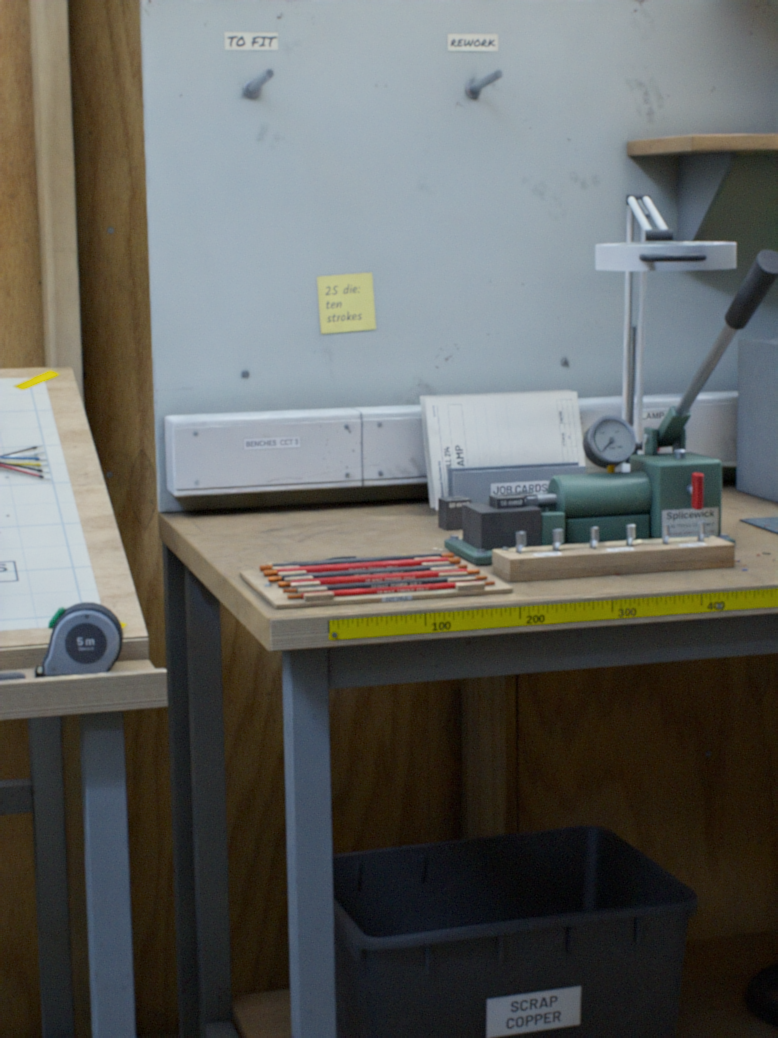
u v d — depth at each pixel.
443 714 3.069
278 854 3.031
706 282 2.752
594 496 2.241
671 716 3.174
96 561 2.164
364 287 2.622
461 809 3.101
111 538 2.212
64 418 2.471
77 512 2.258
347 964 2.374
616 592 2.025
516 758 3.123
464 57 2.612
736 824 3.235
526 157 2.656
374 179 2.605
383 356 2.644
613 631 2.078
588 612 2.014
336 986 2.447
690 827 3.214
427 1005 2.312
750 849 3.249
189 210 2.546
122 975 1.986
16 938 2.941
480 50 2.616
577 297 2.705
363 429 2.583
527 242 2.674
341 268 2.611
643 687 3.153
